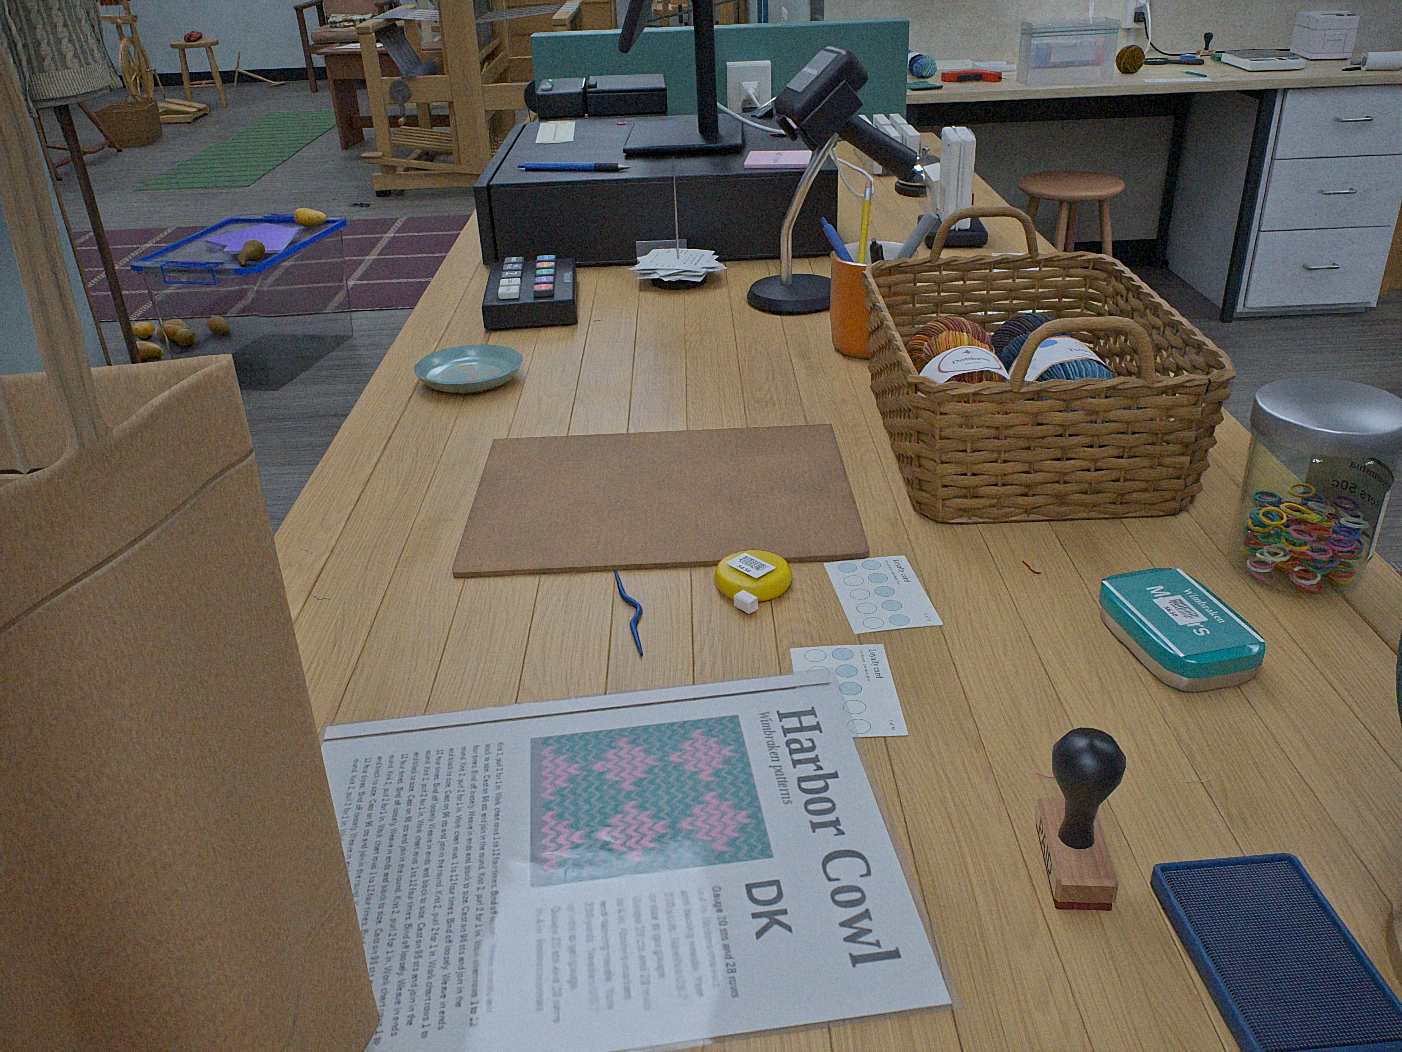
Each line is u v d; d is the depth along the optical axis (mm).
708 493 863
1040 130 4185
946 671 667
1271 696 637
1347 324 3794
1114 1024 459
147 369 363
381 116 5744
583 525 826
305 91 9330
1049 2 3983
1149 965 483
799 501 845
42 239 274
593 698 654
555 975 488
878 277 1059
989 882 526
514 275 1257
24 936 298
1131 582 699
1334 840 541
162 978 330
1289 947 476
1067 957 488
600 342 1174
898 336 840
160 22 9675
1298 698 634
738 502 847
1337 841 541
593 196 1366
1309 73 3512
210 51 8537
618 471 901
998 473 792
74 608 293
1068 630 699
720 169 1378
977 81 3607
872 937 498
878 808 567
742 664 680
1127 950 491
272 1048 366
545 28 9357
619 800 580
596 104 1747
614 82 1788
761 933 503
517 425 998
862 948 493
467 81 5676
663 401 1033
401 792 591
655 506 846
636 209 1374
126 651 307
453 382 1039
